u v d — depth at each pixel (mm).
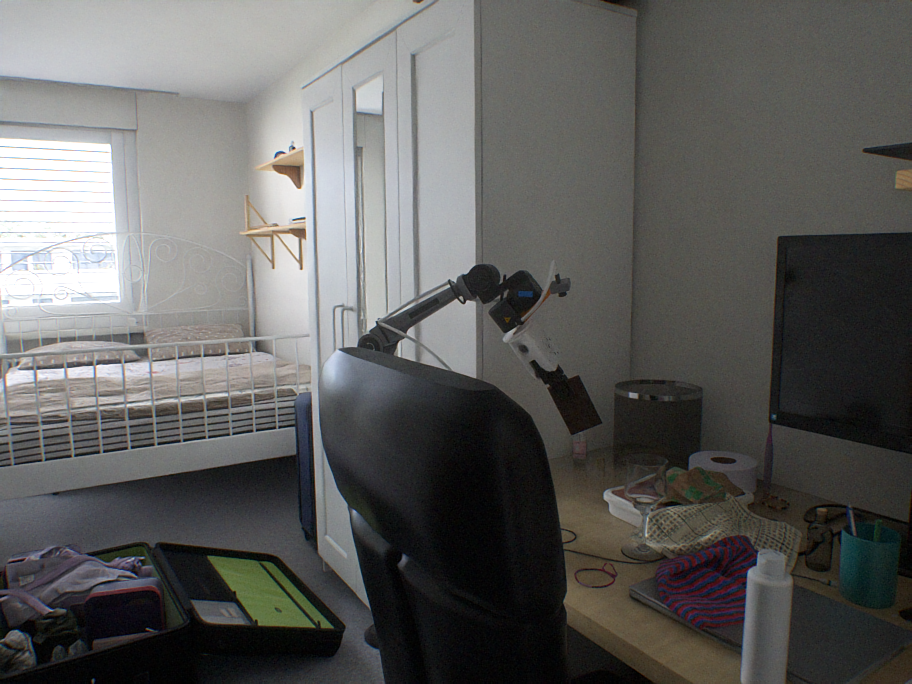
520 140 1593
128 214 4719
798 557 1134
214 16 3199
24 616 1877
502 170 1574
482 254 1570
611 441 1856
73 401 3005
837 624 890
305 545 2946
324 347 2473
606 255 1776
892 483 1301
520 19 1559
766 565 759
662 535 1194
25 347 4523
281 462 4159
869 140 1291
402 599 799
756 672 767
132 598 1973
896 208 1259
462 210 1594
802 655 822
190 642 1844
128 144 4672
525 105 1590
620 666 1975
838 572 1075
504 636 621
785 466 1497
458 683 688
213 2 3022
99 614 1869
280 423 3261
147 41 3543
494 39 1527
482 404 590
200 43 3600
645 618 950
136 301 4805
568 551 1174
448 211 1663
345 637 2220
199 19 3235
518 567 596
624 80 1749
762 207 1501
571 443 1777
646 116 1766
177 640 1799
